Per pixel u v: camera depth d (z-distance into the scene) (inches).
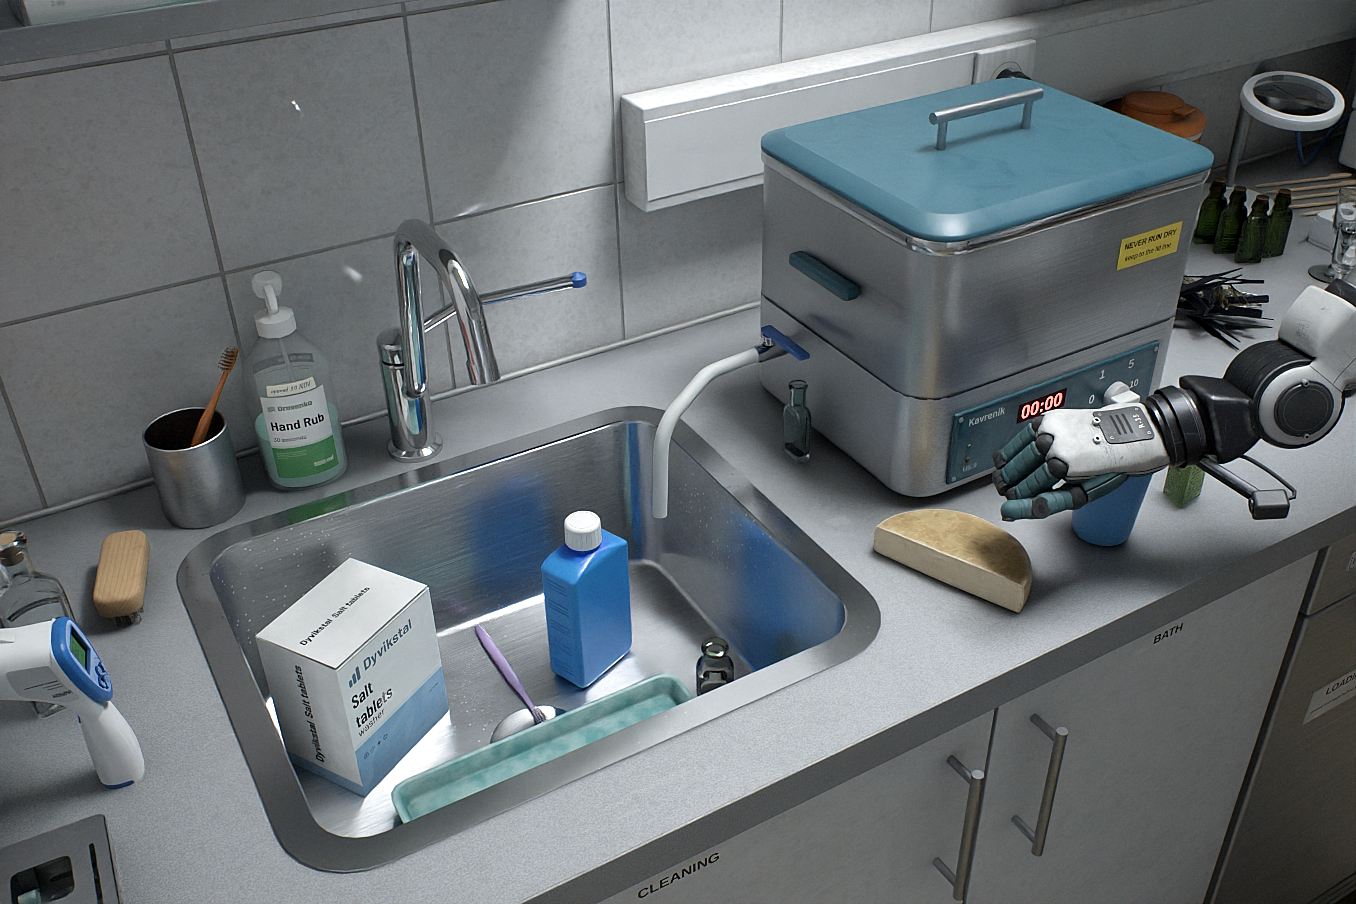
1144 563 43.29
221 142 43.51
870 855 41.81
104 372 45.26
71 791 35.74
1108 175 43.06
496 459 48.87
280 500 47.02
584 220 52.31
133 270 44.06
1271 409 38.87
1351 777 61.08
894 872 43.16
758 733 37.16
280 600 46.85
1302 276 60.74
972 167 43.72
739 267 57.62
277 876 33.28
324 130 45.10
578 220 52.16
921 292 41.41
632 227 53.66
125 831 34.56
